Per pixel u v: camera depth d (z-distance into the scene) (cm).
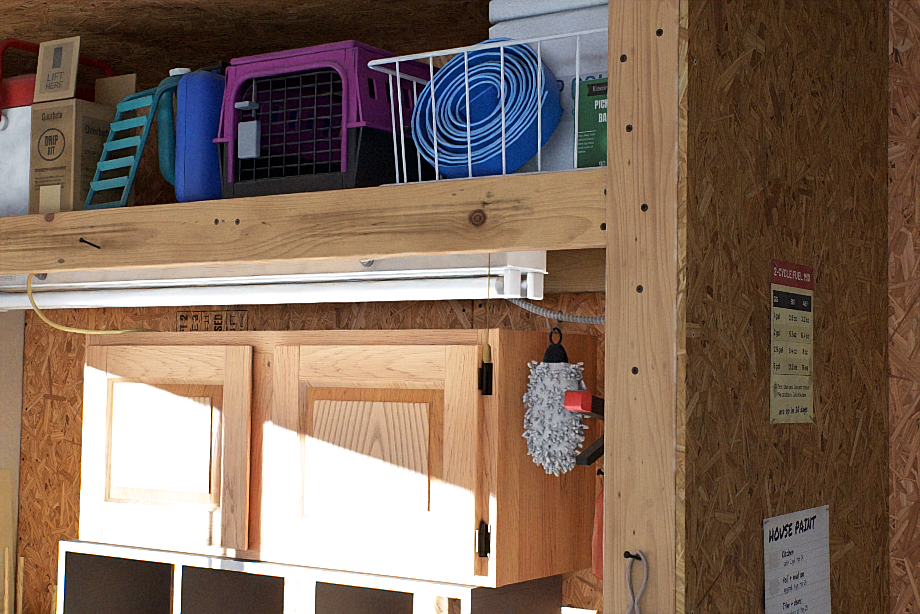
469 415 210.8
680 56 155.6
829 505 187.4
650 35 157.7
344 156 191.7
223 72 211.4
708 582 156.7
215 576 249.8
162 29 245.2
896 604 205.8
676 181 155.0
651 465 154.8
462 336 214.8
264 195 200.3
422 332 219.1
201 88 206.7
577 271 234.7
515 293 199.6
